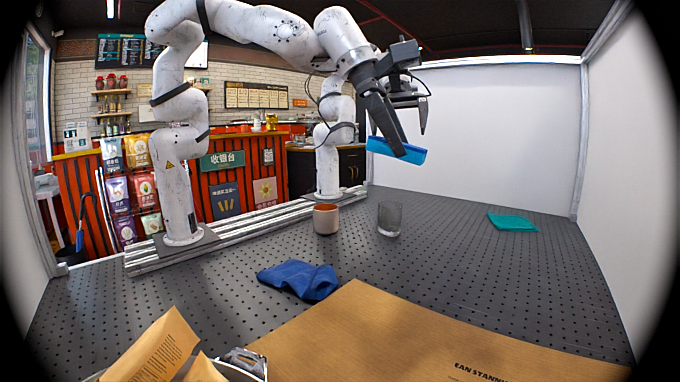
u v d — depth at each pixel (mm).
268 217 804
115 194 1081
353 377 254
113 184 1077
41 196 839
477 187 992
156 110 479
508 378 208
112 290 370
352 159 2688
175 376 212
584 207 592
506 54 3673
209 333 319
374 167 1371
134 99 2726
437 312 371
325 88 928
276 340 318
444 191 1109
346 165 2624
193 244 560
